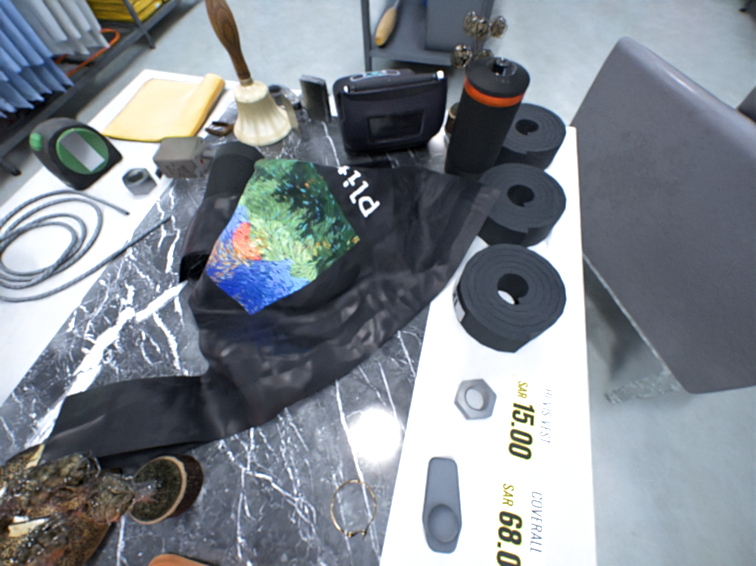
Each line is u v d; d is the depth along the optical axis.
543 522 0.237
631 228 0.741
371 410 0.274
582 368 0.289
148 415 0.241
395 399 0.278
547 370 0.289
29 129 1.530
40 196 0.397
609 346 1.083
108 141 0.409
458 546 0.232
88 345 0.307
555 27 2.077
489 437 0.265
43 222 0.376
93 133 0.389
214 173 0.332
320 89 0.414
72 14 1.511
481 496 0.245
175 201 0.392
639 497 0.882
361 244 0.304
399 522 0.239
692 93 0.569
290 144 0.437
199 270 0.344
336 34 2.089
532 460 0.256
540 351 0.297
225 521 0.240
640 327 0.797
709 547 0.829
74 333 0.313
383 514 0.240
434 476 0.245
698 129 0.567
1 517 0.145
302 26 2.147
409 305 0.314
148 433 0.234
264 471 0.255
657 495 0.884
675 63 1.860
